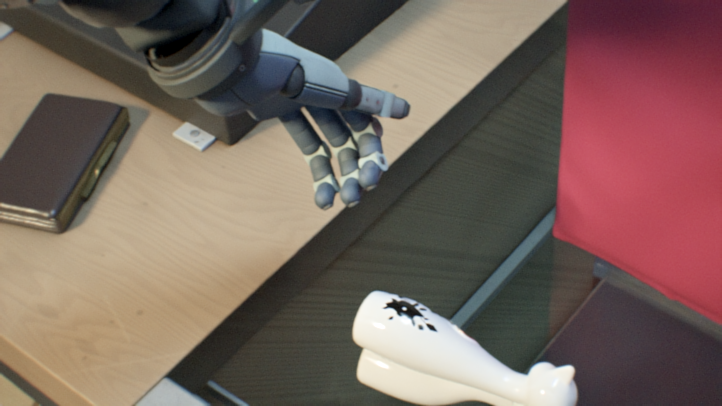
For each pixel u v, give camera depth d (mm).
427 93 968
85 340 818
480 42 1007
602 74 732
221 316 826
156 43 651
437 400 742
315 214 886
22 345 817
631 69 716
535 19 1025
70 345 815
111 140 935
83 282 853
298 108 746
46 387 826
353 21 996
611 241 819
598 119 759
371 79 982
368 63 996
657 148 736
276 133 945
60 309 837
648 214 778
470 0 1047
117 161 934
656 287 819
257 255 862
